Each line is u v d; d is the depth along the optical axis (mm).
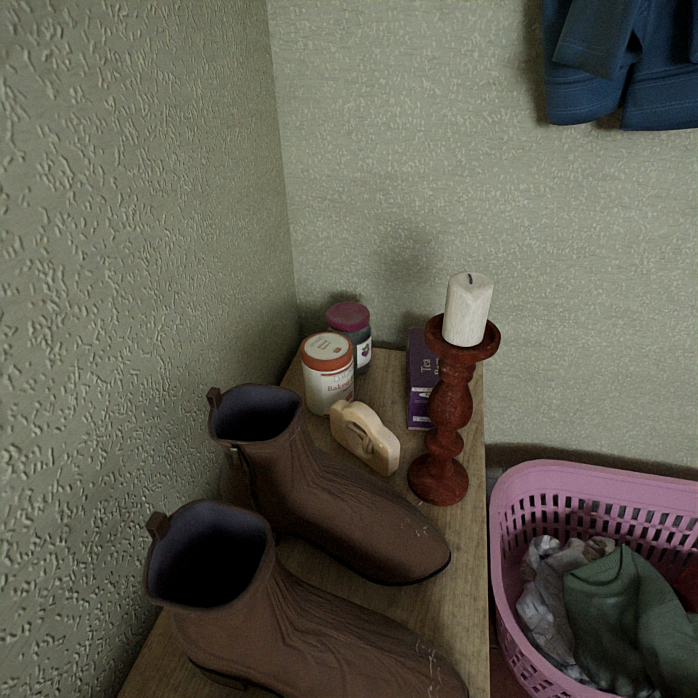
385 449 530
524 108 560
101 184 329
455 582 461
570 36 408
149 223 387
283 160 665
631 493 815
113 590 400
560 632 745
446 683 349
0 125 252
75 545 348
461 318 394
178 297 444
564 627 751
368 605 444
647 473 878
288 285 758
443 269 714
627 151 563
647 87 461
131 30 340
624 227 618
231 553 376
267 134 602
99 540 374
